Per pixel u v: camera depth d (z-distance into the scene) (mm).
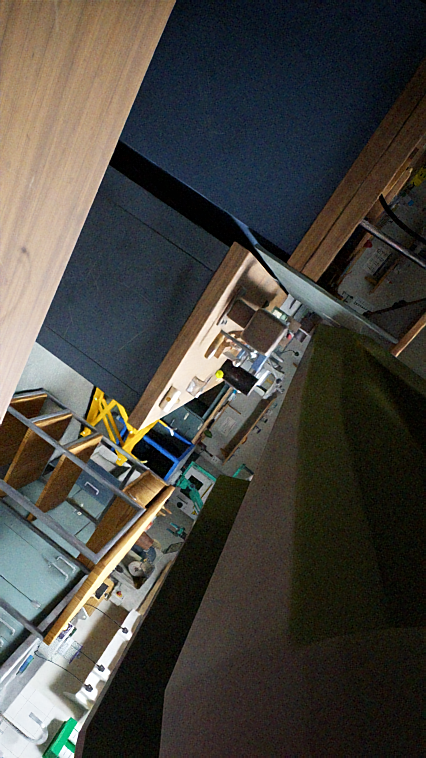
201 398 5154
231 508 119
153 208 1211
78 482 3505
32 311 361
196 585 110
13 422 2379
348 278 4178
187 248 1216
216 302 1222
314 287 1120
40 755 2396
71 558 2302
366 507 53
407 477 58
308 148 1031
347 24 926
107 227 1275
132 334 1366
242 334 1274
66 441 3610
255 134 1059
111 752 94
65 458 2145
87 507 3311
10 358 380
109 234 1281
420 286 3995
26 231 293
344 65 954
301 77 989
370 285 4133
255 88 1027
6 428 2353
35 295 350
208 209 1394
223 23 1004
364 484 55
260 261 2183
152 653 102
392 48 914
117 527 2164
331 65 962
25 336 377
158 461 5413
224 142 1088
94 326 1403
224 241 2641
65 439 3553
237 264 1167
